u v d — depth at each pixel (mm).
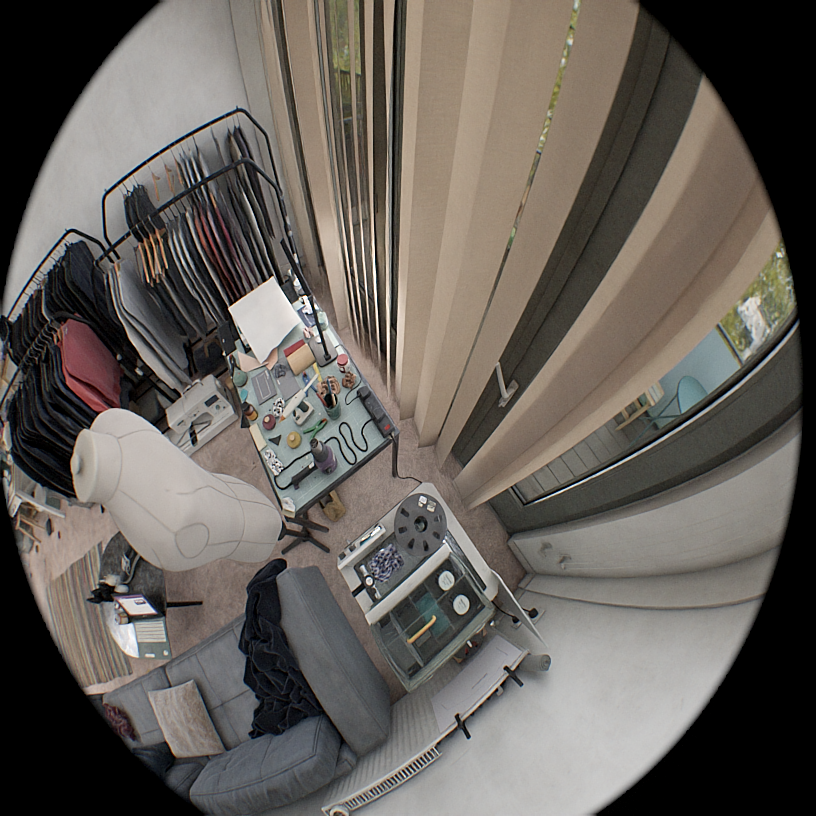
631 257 376
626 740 291
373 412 1183
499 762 526
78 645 965
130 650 909
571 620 912
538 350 861
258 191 1647
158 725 725
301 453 1155
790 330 175
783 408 215
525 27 271
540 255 527
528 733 565
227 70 1143
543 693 683
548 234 487
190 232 1219
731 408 354
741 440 349
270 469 1119
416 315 1144
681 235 274
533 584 1443
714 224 212
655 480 617
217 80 1149
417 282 996
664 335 358
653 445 604
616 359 474
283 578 1070
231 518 631
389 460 1918
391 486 1844
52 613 961
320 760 630
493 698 852
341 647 1054
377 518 1754
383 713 921
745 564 305
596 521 899
